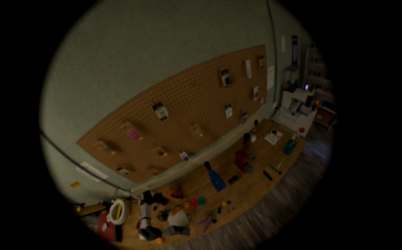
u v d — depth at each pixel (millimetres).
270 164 686
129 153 591
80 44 238
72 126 374
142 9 282
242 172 772
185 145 748
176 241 438
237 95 719
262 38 583
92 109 405
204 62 508
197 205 680
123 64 385
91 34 243
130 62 395
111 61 353
